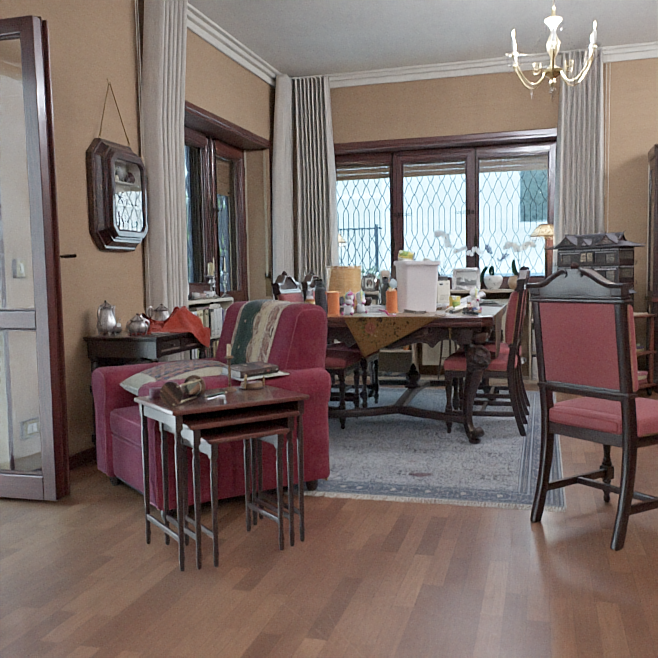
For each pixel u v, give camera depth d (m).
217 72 6.081
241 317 3.945
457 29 6.041
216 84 6.062
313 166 7.402
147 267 4.942
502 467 4.046
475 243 7.303
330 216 7.348
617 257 6.100
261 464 3.253
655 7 5.668
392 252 7.524
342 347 5.736
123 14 4.732
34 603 2.481
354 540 2.992
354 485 3.750
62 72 4.134
